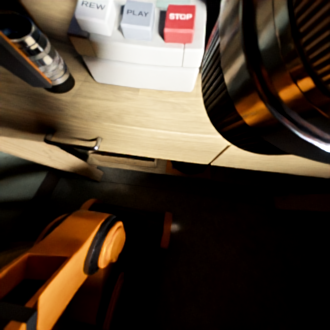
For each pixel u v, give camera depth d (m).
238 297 0.795
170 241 0.875
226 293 0.799
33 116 0.193
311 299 0.807
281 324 0.773
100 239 0.358
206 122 0.177
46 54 0.162
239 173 0.738
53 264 0.298
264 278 0.824
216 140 0.177
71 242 0.323
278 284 0.819
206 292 0.798
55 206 0.966
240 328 0.762
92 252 0.333
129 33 0.147
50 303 0.265
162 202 0.961
